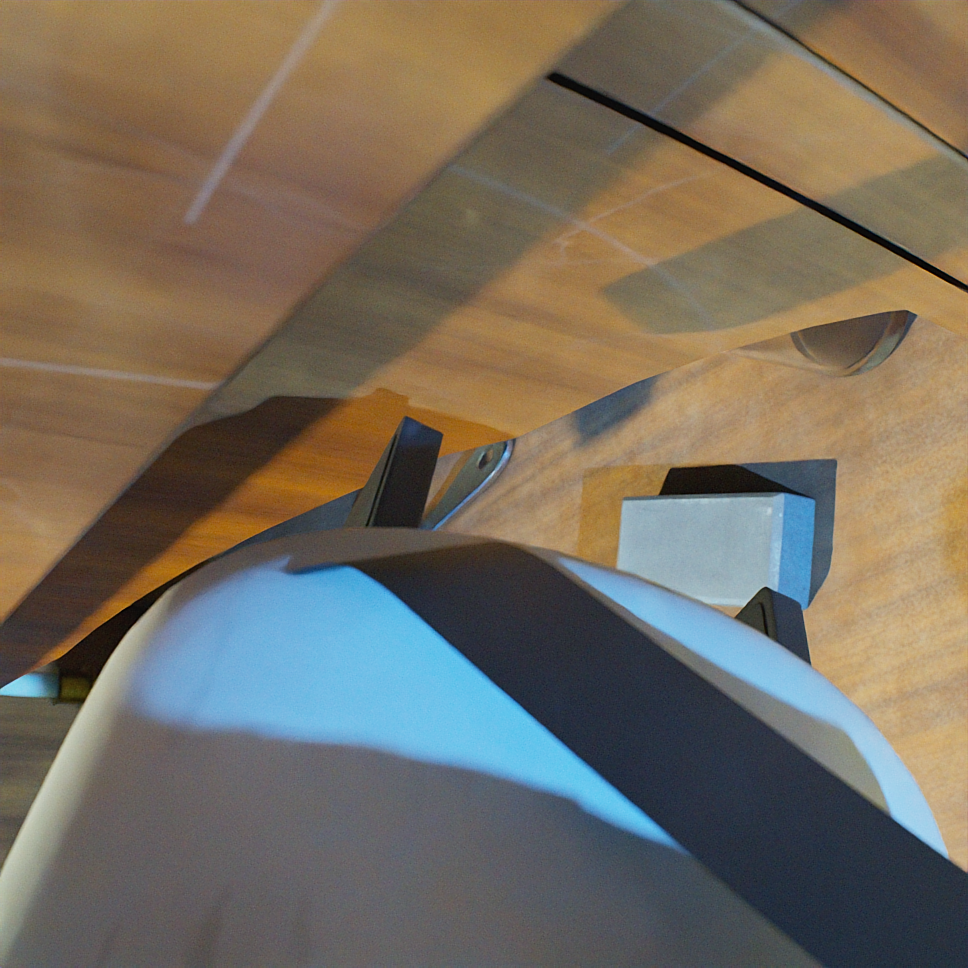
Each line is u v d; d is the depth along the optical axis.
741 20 0.072
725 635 0.074
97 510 0.083
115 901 0.050
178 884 0.051
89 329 0.059
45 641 0.191
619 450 0.581
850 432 0.466
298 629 0.066
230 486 0.136
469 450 0.688
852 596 0.452
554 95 0.078
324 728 0.059
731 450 0.519
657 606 0.074
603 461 0.589
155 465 0.128
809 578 0.470
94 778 0.060
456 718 0.060
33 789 0.937
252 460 0.130
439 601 0.064
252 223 0.052
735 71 0.077
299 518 0.856
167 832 0.054
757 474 0.504
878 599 0.442
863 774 0.071
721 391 0.529
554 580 0.070
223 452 0.127
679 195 0.091
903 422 0.444
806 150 0.087
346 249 0.056
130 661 0.070
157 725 0.061
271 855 0.052
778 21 0.073
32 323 0.057
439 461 0.713
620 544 0.534
